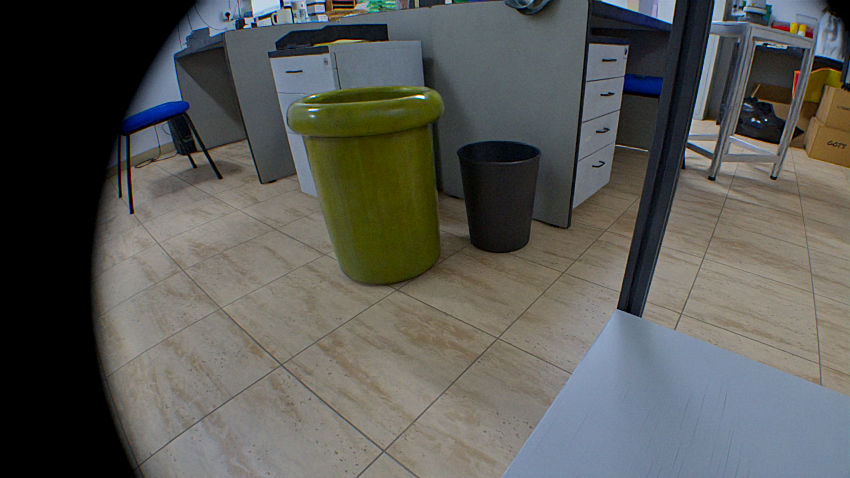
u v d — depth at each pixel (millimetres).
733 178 1982
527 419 708
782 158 1935
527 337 899
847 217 1604
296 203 1588
